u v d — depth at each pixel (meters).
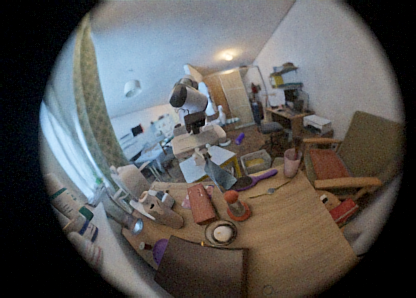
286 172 0.268
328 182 0.252
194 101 0.339
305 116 1.023
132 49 0.383
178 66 1.699
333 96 0.455
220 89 3.051
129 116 2.490
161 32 0.423
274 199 0.219
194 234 0.162
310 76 0.721
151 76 1.425
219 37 0.990
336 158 0.389
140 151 2.933
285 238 0.085
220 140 0.343
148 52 0.650
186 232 0.168
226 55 1.862
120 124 1.985
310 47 0.382
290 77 1.264
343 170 0.254
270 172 0.318
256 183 0.317
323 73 0.452
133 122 2.737
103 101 0.202
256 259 0.063
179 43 0.840
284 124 2.007
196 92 0.340
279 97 2.181
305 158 0.744
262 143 2.140
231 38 1.070
